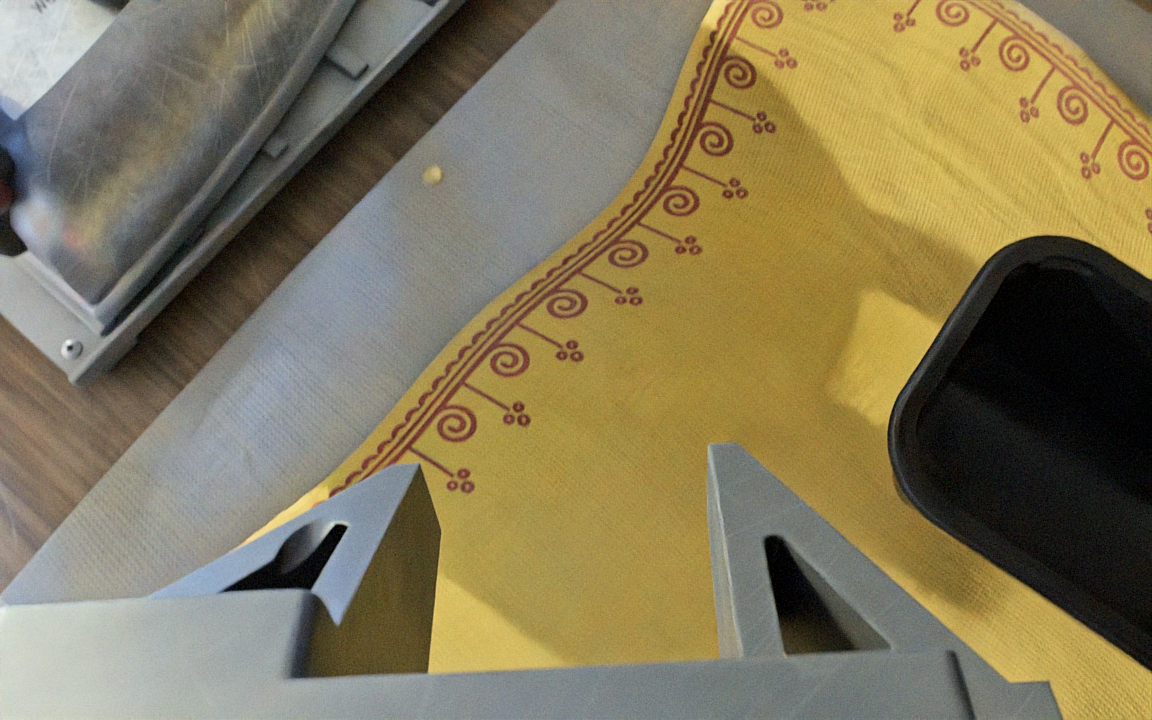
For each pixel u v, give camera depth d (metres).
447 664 0.289
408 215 0.334
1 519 0.315
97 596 0.298
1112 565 0.294
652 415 0.310
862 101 0.342
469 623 0.292
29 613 0.089
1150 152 0.334
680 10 0.358
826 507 0.301
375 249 0.332
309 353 0.322
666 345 0.317
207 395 0.320
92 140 0.280
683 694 0.077
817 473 0.304
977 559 0.296
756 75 0.344
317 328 0.325
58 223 0.280
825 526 0.118
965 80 0.343
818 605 0.117
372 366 0.321
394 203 0.336
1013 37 0.347
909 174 0.333
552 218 0.334
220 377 0.321
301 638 0.085
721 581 0.123
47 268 0.311
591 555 0.298
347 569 0.104
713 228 0.328
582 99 0.346
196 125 0.302
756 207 0.331
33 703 0.082
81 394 0.327
